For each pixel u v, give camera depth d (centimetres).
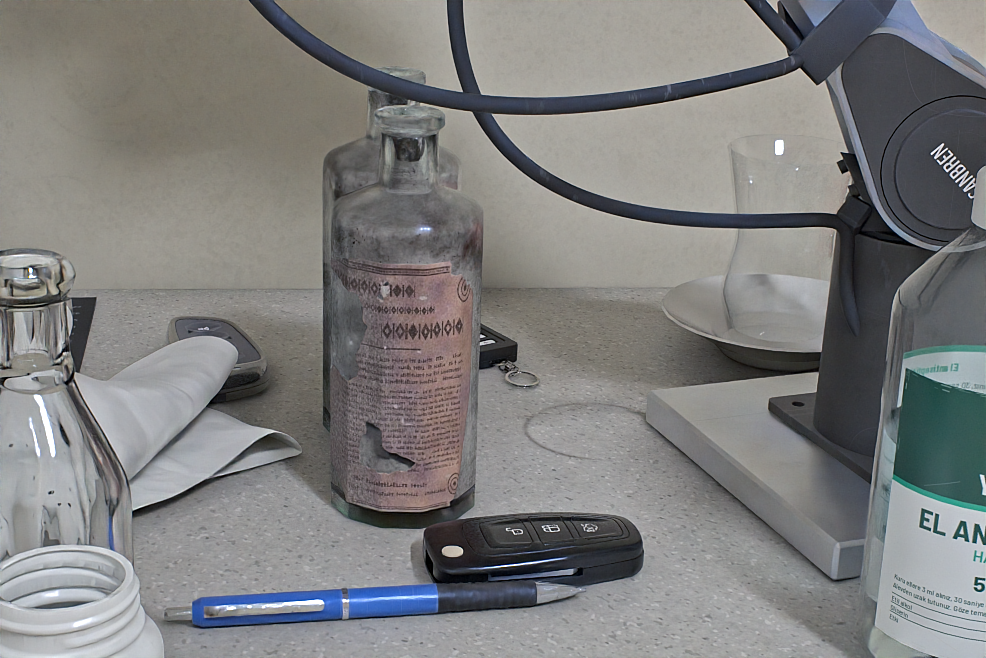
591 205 59.9
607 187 90.1
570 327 85.2
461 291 60.8
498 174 89.2
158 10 84.5
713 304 85.0
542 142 88.9
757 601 58.8
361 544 61.9
